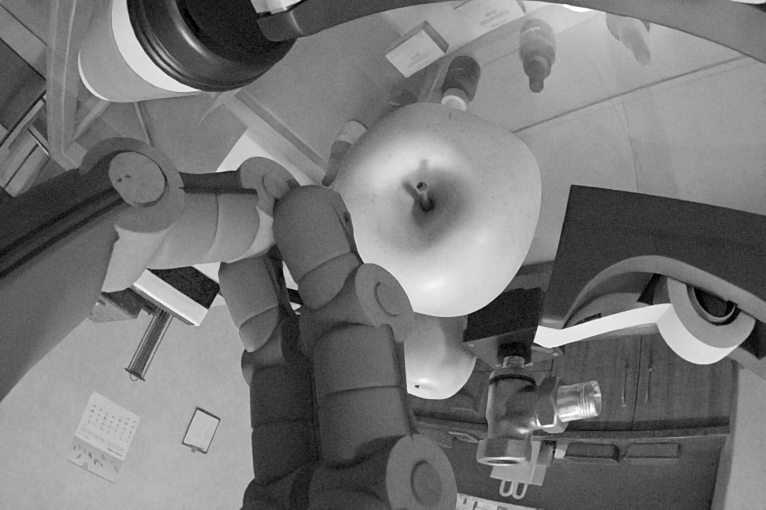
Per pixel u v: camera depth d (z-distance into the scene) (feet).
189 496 5.888
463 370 0.904
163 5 0.253
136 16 0.262
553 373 4.724
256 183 0.222
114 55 0.322
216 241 0.197
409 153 0.421
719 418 2.705
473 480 5.886
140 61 0.314
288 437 0.193
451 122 0.418
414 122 0.422
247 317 0.234
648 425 3.352
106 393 5.398
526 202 0.405
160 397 6.048
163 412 6.018
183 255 0.183
